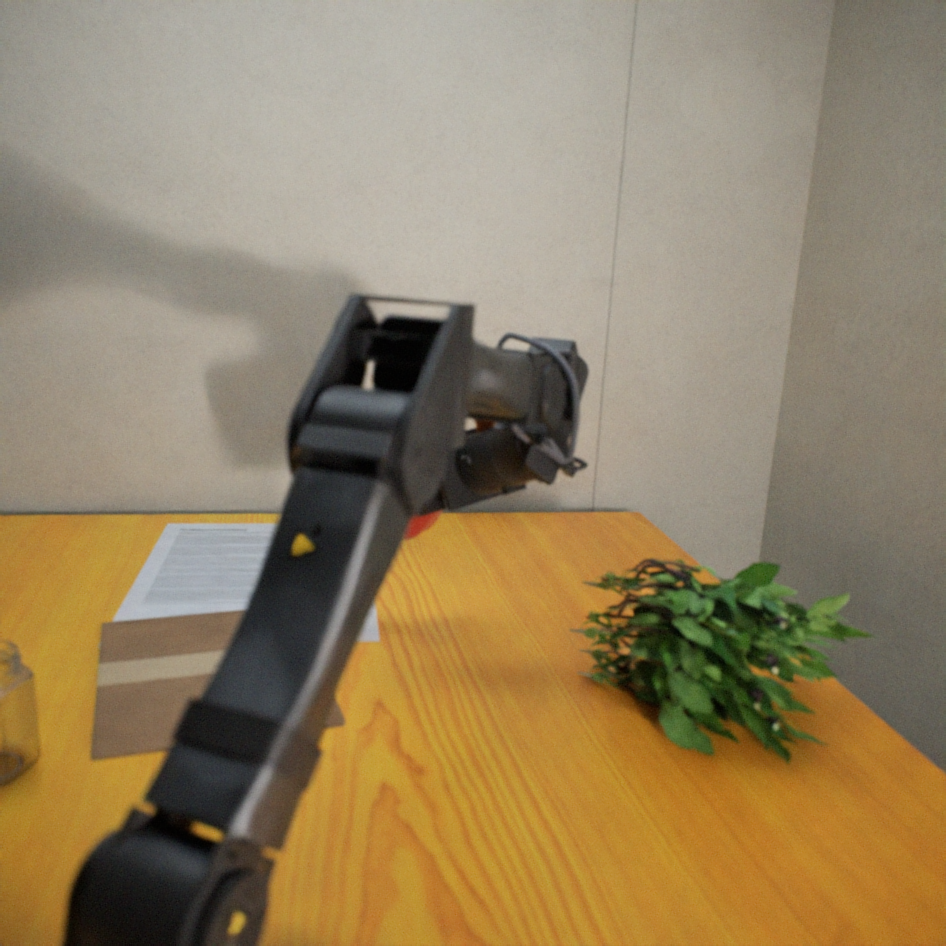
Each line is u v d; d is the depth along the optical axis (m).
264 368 1.400
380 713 0.846
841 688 0.941
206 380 1.388
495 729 0.828
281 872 0.630
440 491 0.883
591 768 0.774
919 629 1.230
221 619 1.022
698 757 0.799
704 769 0.781
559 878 0.638
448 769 0.762
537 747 0.802
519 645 1.003
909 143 1.249
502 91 1.362
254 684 0.457
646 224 1.456
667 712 0.847
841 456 1.406
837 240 1.415
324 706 0.466
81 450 1.379
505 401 0.670
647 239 1.463
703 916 0.609
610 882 0.637
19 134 1.254
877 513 1.318
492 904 0.610
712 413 1.564
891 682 1.287
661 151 1.431
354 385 0.577
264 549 1.261
